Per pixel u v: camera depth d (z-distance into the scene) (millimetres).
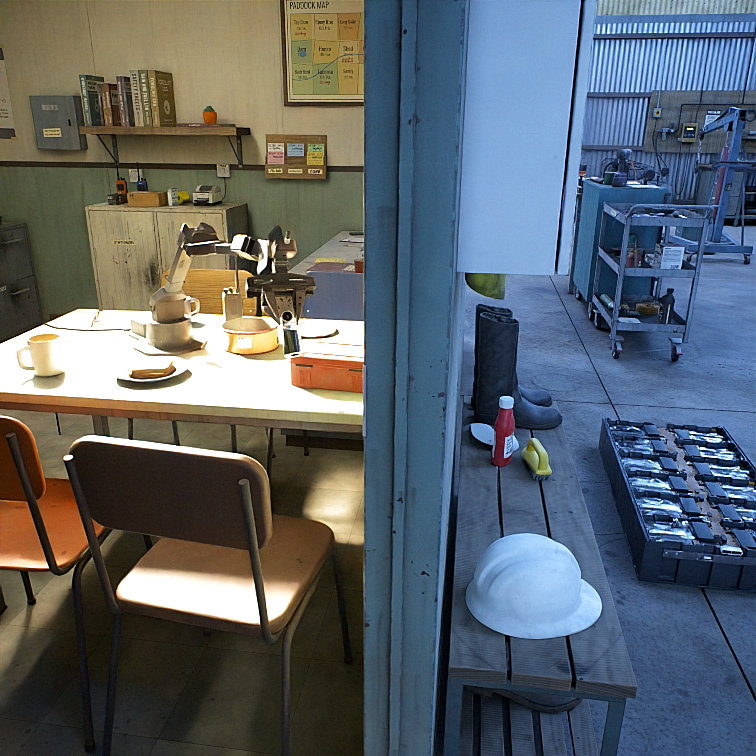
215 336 2097
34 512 1363
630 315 4357
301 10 3890
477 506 1764
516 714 1502
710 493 2378
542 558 1333
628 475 2511
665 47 9993
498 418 1935
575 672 1228
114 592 2068
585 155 10784
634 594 2077
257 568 1198
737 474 2524
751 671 1784
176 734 1586
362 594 2067
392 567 946
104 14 4063
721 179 7291
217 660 1807
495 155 916
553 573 1314
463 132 912
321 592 2074
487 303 5540
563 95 879
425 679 1022
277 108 4103
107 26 4084
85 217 4524
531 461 1929
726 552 2049
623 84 10361
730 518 2214
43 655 1819
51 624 1933
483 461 2004
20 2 4108
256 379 1741
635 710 1661
